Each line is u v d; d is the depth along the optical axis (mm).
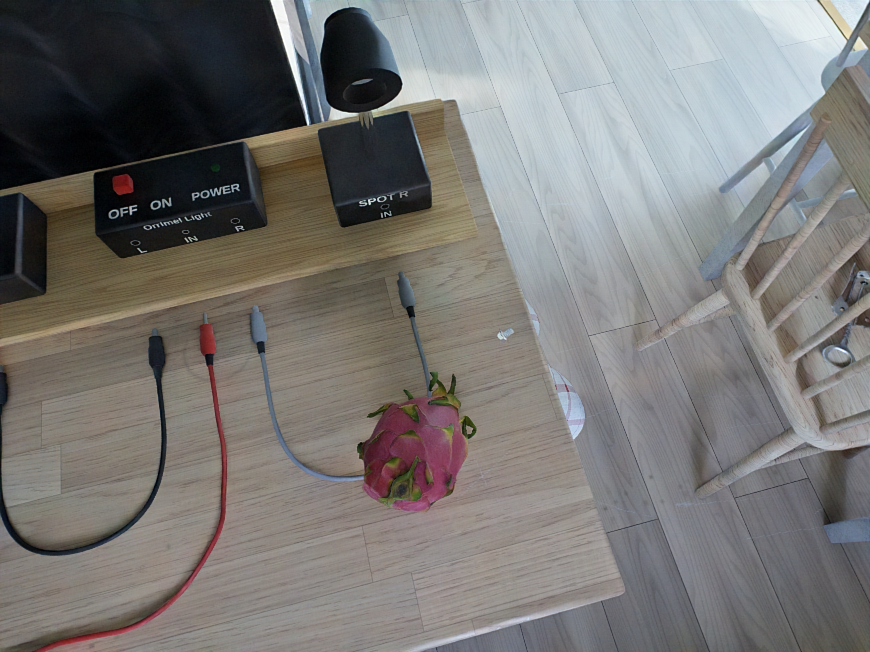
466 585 447
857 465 1349
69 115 625
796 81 1794
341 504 472
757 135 1719
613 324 1498
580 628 1234
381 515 468
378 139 548
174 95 638
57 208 569
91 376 519
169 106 657
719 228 1600
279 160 585
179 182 528
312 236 556
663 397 1422
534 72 1832
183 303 542
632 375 1445
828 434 923
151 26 545
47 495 480
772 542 1290
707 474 1349
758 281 1029
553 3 1947
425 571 451
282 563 456
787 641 1216
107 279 543
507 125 1754
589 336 1487
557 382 738
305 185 579
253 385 513
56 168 667
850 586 1253
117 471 486
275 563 456
